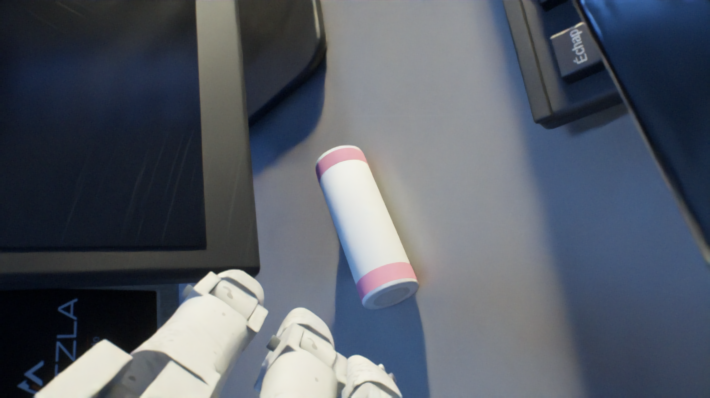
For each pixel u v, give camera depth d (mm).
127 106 199
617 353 168
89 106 192
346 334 262
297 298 296
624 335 167
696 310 153
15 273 161
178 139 204
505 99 214
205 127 212
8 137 175
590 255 179
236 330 84
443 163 233
